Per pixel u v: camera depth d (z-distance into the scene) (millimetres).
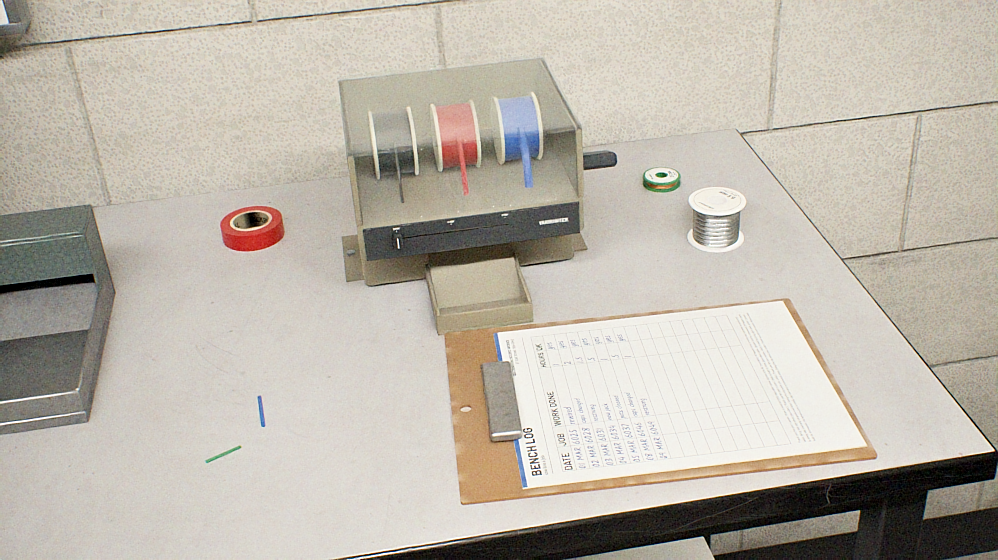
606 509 881
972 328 1699
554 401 987
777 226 1224
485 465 924
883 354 1028
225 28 1279
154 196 1366
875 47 1434
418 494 904
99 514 902
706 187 1304
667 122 1436
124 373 1057
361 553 854
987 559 1946
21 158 1314
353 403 1004
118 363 1071
